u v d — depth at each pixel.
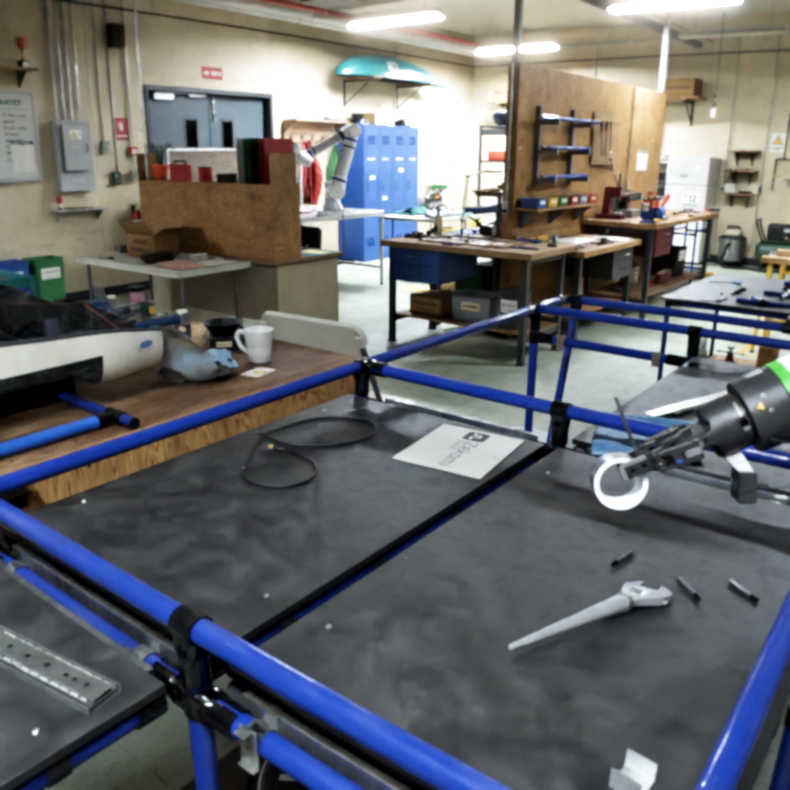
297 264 5.198
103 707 0.760
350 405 1.687
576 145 6.442
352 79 9.822
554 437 1.471
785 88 9.595
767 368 0.952
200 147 8.448
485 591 0.975
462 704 0.772
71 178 7.123
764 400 0.923
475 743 0.720
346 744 0.724
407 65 10.080
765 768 1.815
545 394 4.698
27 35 6.599
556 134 6.112
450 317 5.816
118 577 0.855
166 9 7.648
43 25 6.692
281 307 5.157
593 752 0.708
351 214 7.826
